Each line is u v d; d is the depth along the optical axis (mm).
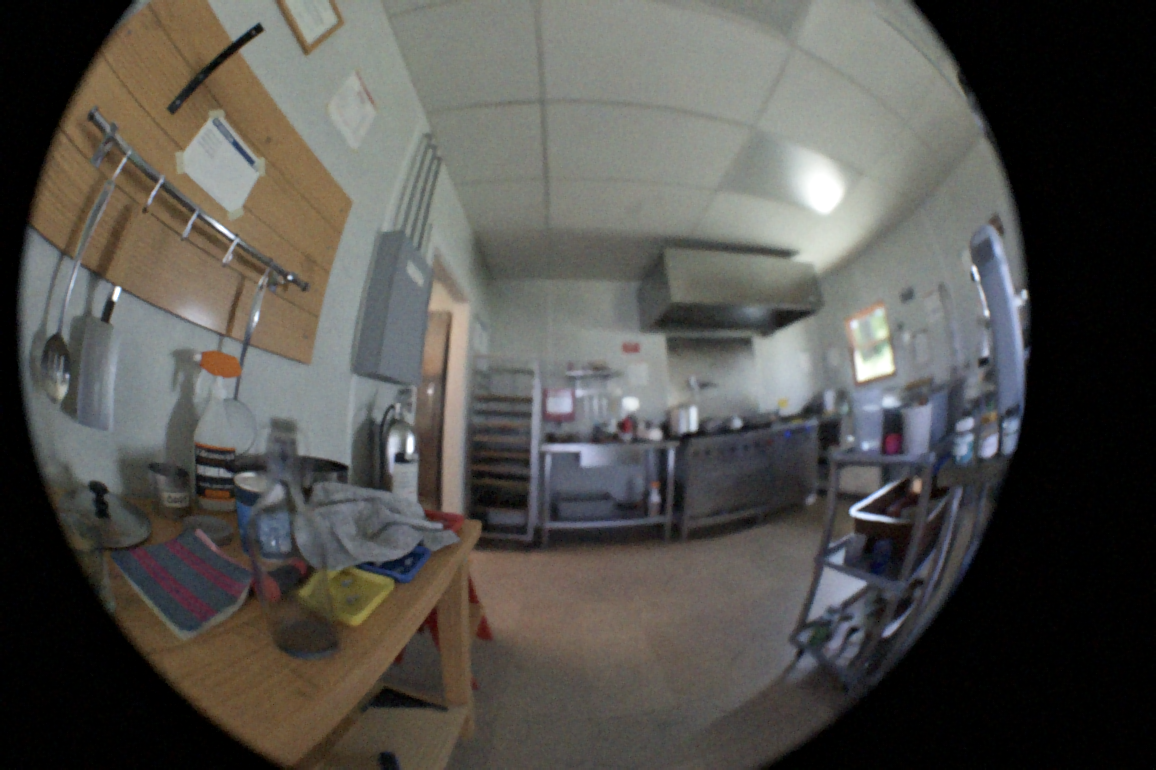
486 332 3151
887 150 798
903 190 977
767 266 2237
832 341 2572
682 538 1910
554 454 2844
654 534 2180
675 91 1133
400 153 1195
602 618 1058
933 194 732
